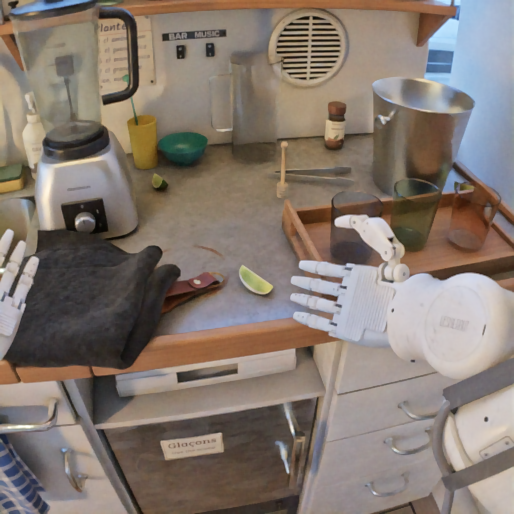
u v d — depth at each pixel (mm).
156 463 847
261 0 788
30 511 705
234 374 781
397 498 1149
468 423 299
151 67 931
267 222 822
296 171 953
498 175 1073
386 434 886
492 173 1095
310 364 818
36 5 573
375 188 921
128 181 760
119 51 896
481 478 274
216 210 851
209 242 775
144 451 813
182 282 665
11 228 926
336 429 826
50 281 644
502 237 781
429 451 997
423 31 972
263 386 780
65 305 603
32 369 561
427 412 872
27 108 919
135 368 595
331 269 526
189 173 963
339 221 496
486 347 294
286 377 795
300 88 1029
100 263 682
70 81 636
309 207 796
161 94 972
